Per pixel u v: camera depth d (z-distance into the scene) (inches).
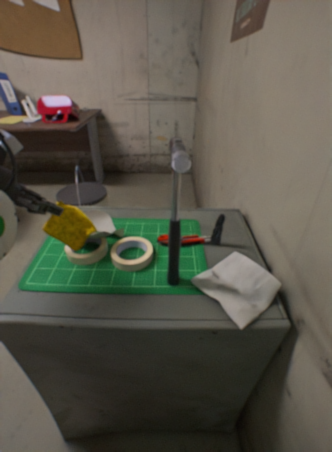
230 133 41.90
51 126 69.84
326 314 15.27
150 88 93.15
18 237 70.90
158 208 32.67
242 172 34.71
